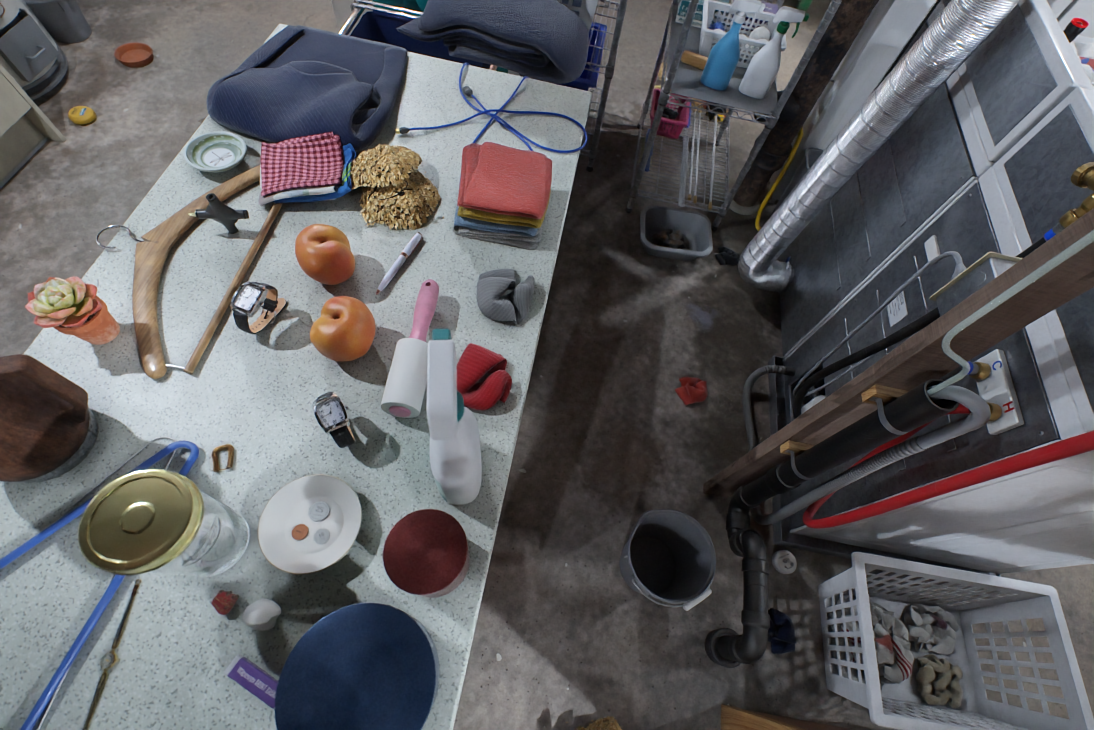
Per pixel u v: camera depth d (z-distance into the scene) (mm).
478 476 596
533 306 796
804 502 1234
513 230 821
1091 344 802
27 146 1909
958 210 1145
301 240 713
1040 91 990
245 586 576
